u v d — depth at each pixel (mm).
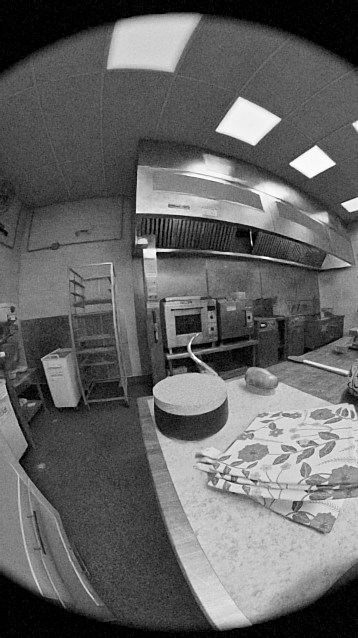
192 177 1430
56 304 2181
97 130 940
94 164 1475
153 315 1797
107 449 1159
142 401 483
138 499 694
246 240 3091
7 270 1596
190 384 375
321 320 2487
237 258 3021
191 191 1438
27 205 1719
